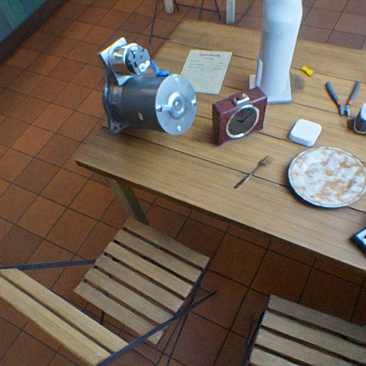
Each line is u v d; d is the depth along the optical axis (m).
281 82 0.808
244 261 1.460
